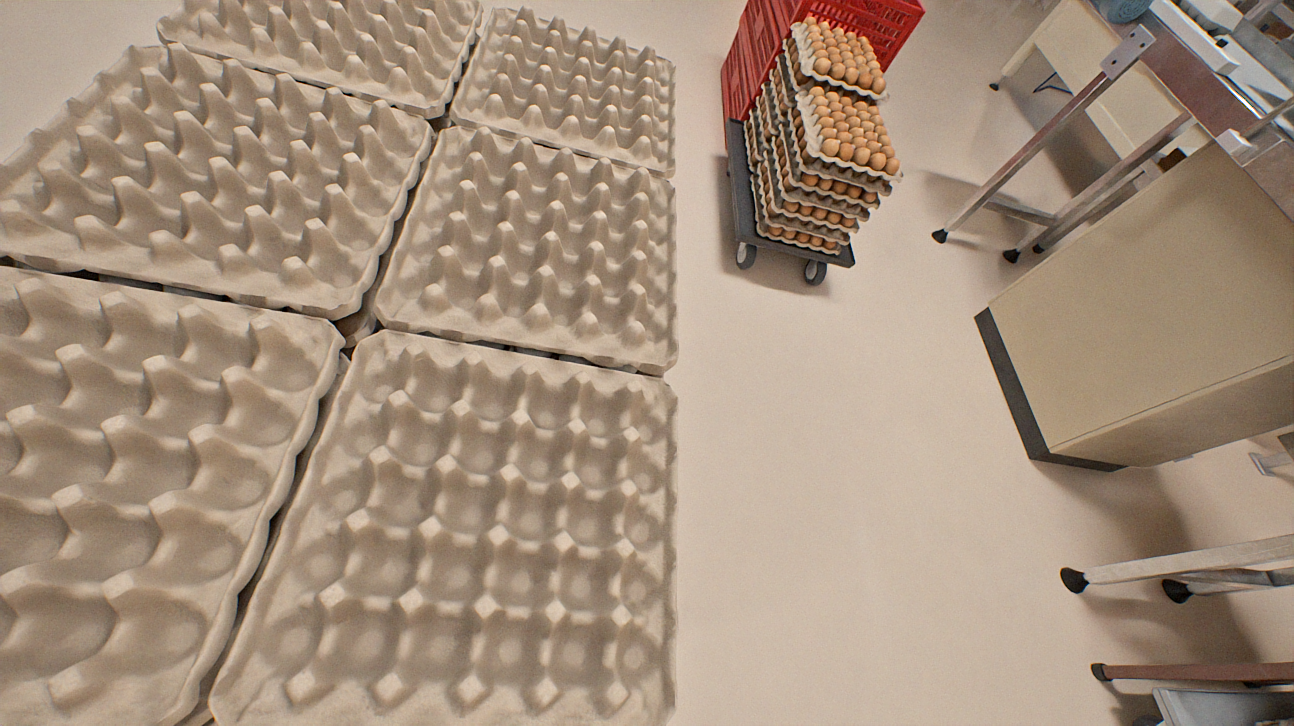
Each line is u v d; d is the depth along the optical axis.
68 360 0.354
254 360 0.420
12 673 0.285
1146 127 2.397
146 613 0.319
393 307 0.480
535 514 0.434
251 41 0.574
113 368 0.375
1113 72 1.569
